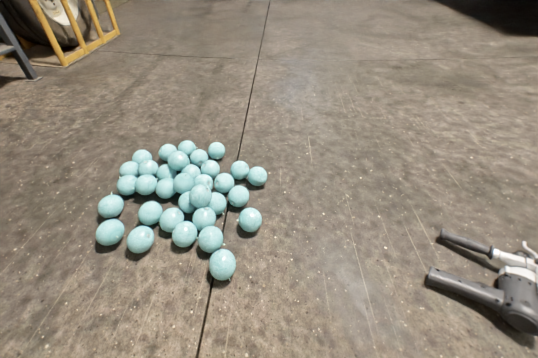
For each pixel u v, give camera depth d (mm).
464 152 1297
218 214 999
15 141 1403
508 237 969
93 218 1026
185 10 3603
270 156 1282
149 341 733
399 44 2425
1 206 1090
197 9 3650
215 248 868
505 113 1540
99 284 845
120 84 1906
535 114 1526
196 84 1908
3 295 843
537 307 736
